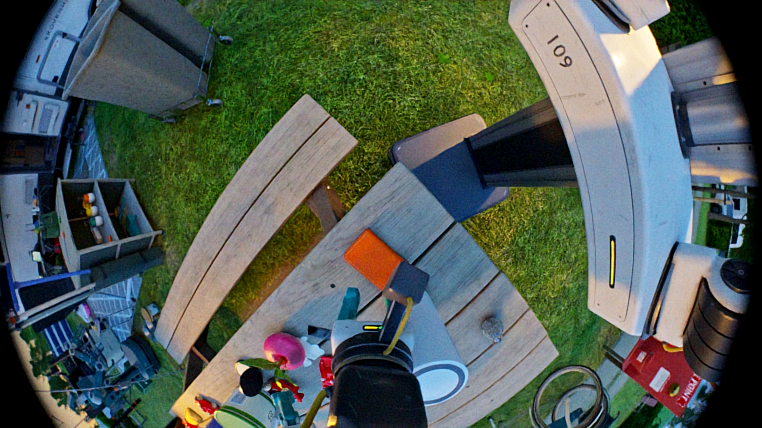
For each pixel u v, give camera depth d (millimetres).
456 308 369
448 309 369
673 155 71
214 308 683
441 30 983
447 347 197
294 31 968
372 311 367
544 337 391
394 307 143
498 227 1106
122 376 732
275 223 651
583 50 81
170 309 688
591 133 113
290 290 362
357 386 105
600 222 131
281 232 1091
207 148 1043
